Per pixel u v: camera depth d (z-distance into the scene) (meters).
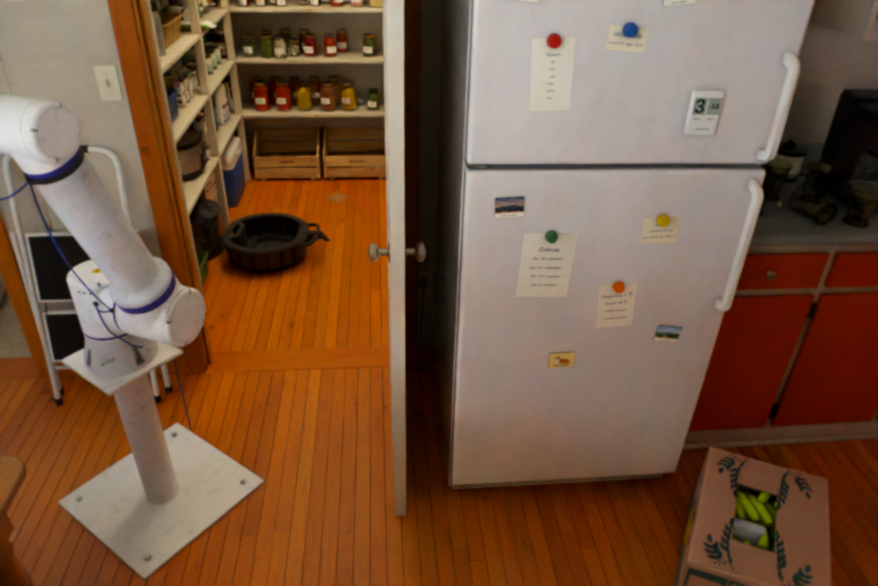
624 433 2.098
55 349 2.476
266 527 2.135
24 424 2.489
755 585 1.758
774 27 1.459
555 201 1.643
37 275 2.368
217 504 2.191
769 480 2.063
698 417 2.397
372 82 4.492
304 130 4.591
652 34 1.445
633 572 2.029
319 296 3.304
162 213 2.382
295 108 4.375
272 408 2.610
